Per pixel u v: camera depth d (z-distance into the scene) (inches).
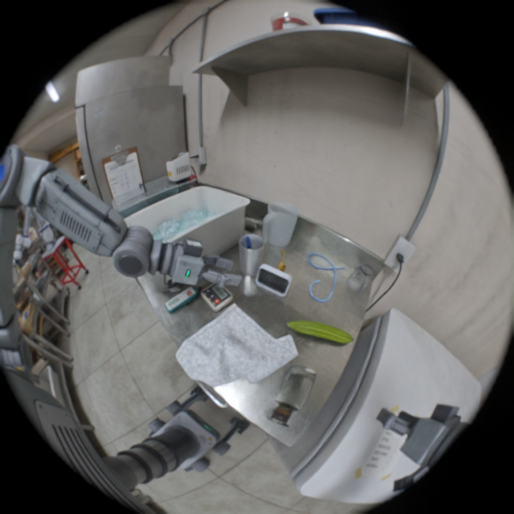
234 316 14.99
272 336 14.22
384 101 6.01
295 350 12.50
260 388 10.62
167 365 36.87
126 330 42.32
